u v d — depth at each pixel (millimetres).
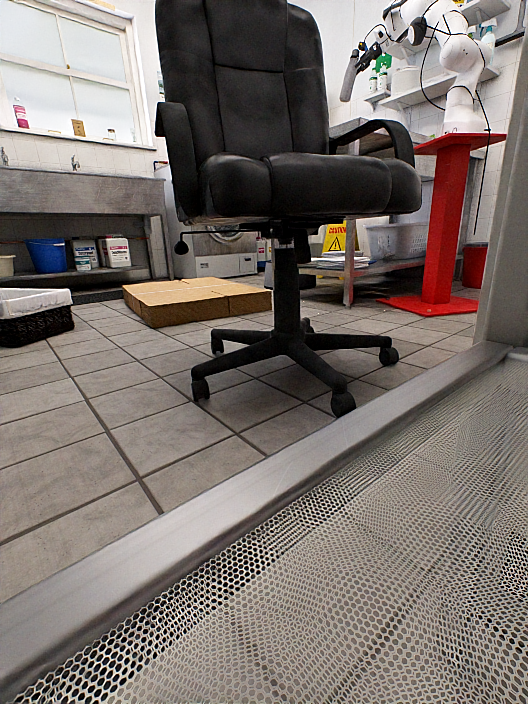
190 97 926
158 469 613
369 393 863
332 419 752
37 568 437
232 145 1000
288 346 964
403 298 1967
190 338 1404
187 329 1545
